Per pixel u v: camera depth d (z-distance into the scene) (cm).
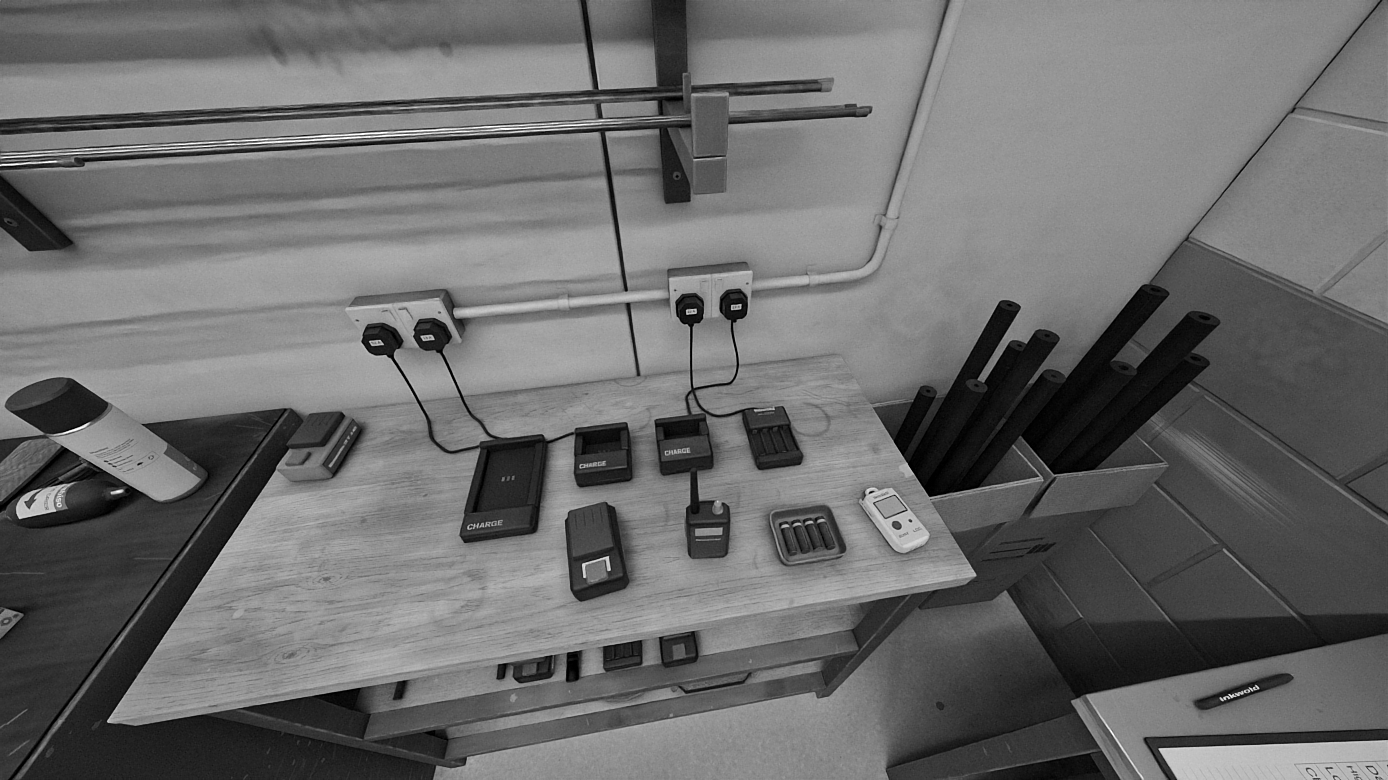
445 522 67.1
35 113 49.7
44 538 63.8
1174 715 49.8
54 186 54.6
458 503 69.5
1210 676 52.5
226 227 60.6
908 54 58.3
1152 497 98.7
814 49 56.4
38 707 48.7
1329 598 73.7
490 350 81.6
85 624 55.0
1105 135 70.2
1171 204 81.4
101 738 51.2
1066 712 121.9
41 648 53.1
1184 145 73.5
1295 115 71.4
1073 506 94.0
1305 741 47.7
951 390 89.7
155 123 46.9
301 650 54.6
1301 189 71.5
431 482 72.6
